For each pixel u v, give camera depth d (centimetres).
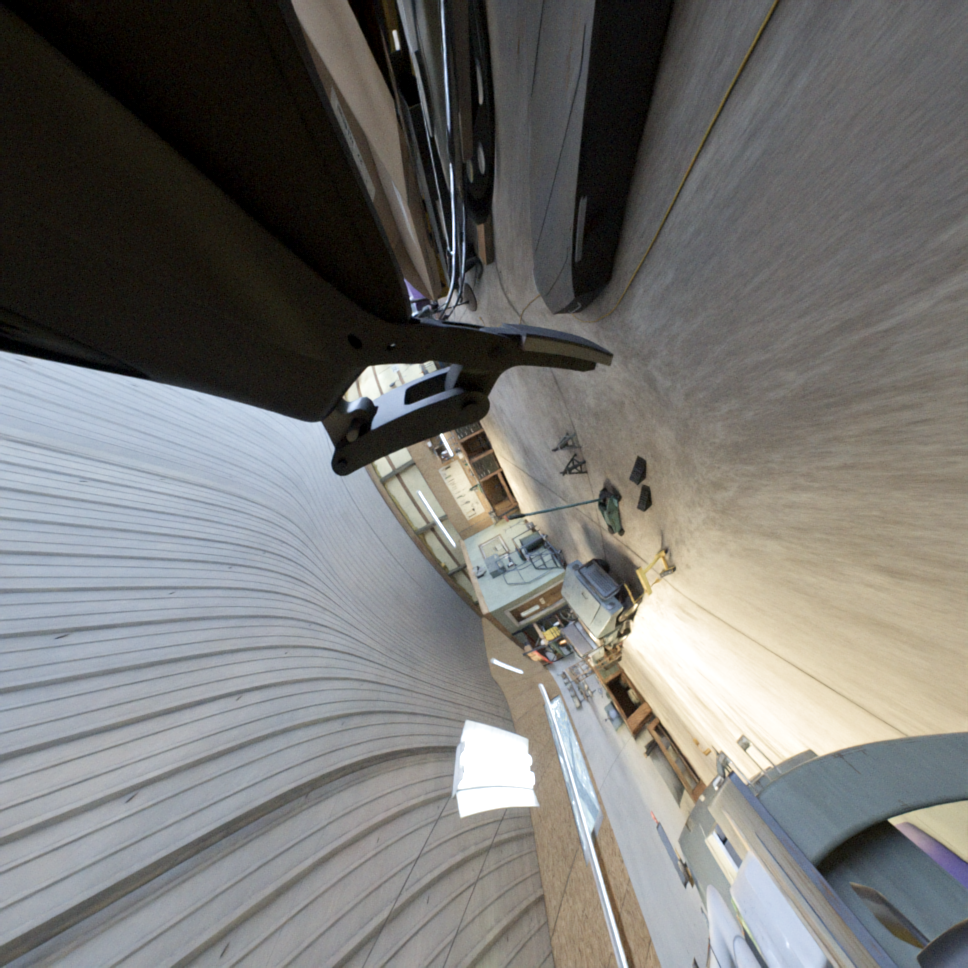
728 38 67.0
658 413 113.3
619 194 77.3
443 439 756.1
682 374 77.7
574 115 71.6
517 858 411.6
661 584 183.9
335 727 218.1
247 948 187.7
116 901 165.9
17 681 167.5
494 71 117.9
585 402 193.8
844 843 81.1
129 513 215.3
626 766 468.7
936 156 55.2
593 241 77.8
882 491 67.6
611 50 69.9
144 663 178.8
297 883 200.7
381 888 237.9
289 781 197.8
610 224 78.5
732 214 65.0
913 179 55.9
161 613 189.8
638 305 80.0
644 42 72.1
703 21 69.7
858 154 57.8
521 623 640.0
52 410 243.8
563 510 420.9
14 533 194.6
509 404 388.2
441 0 85.7
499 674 734.2
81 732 166.9
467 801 168.2
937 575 73.6
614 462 202.1
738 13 66.4
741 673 148.0
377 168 175.5
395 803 249.9
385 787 243.5
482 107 119.7
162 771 172.1
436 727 310.9
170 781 173.9
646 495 168.9
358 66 145.9
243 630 200.2
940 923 78.2
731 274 65.2
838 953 92.1
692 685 218.2
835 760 84.7
